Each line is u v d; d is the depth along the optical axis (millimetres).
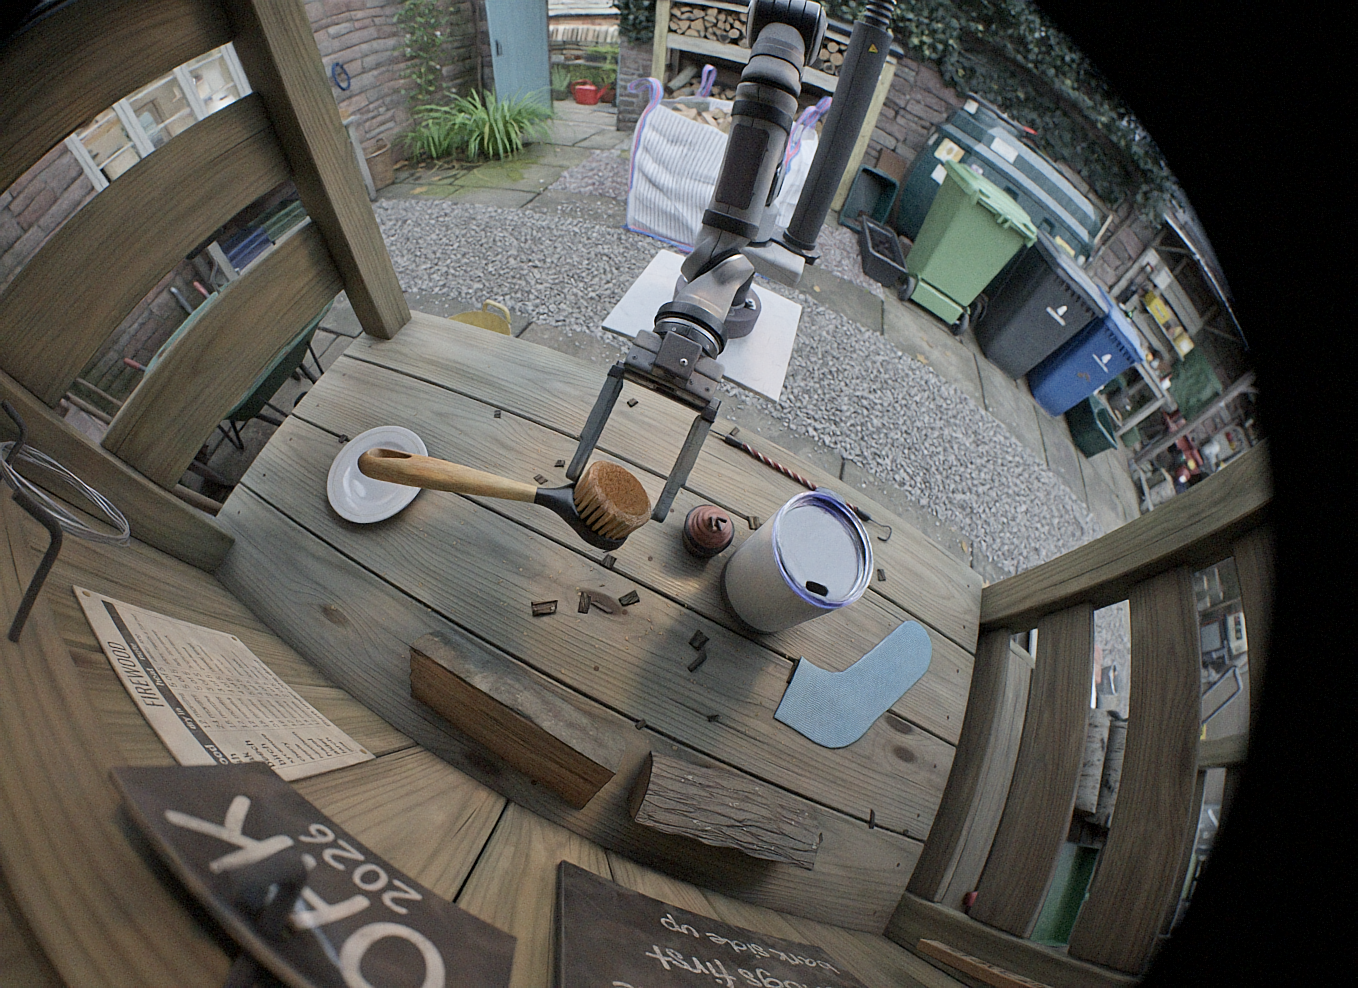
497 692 389
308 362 1865
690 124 1303
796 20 115
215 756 167
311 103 272
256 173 314
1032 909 131
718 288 303
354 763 284
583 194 2342
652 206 1868
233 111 227
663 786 366
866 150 1908
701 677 454
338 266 526
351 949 66
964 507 1396
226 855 70
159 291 1828
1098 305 711
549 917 202
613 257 2007
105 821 67
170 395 388
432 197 2471
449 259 2087
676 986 147
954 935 198
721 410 1600
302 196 399
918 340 1777
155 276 287
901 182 1798
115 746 97
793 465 540
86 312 231
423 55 2087
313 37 199
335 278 536
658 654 467
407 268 2107
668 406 583
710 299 305
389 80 2127
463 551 523
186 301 2047
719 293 304
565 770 388
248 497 578
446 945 86
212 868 62
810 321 1814
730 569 457
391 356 654
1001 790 376
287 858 57
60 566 183
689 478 540
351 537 540
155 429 388
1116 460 1418
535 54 2377
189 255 332
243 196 322
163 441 407
